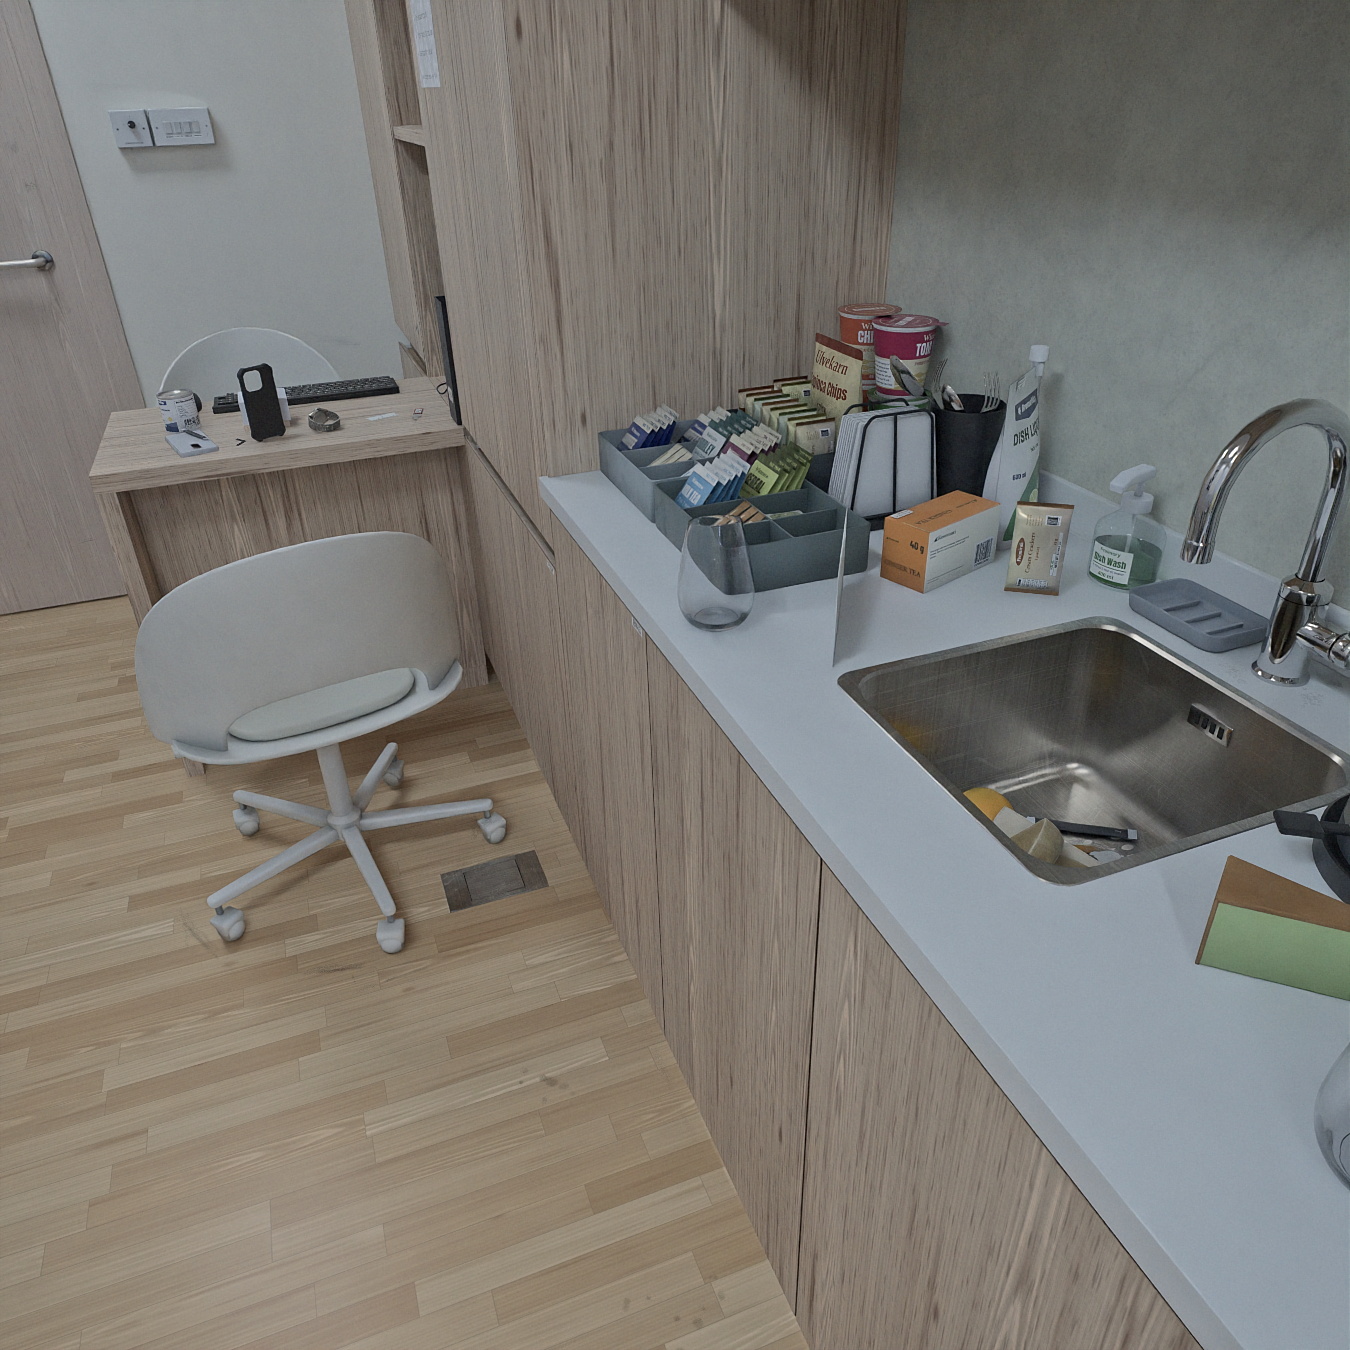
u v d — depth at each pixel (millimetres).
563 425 1542
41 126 2629
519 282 1492
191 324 2966
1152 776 1100
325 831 2077
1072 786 1175
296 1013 1807
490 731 2576
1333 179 925
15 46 2540
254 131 2806
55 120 2634
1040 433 1359
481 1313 1357
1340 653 930
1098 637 1116
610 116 1368
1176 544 1170
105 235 2795
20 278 2834
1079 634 1114
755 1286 1378
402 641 1771
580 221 1416
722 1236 1439
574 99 1343
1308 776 919
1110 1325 608
